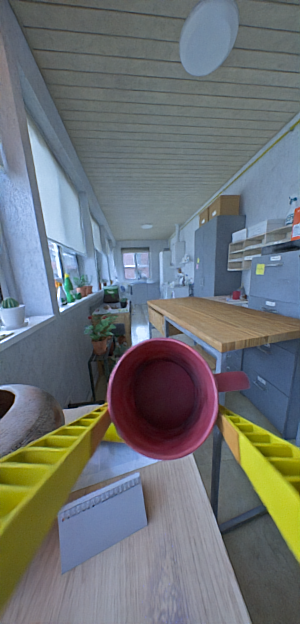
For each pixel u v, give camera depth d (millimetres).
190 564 280
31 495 52
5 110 821
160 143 1793
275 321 752
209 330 678
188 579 266
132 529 317
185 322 804
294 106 1452
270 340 608
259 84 1266
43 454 75
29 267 985
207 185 2717
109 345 1522
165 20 923
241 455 88
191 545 299
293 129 1564
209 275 2535
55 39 976
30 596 258
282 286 1102
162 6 874
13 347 693
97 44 1005
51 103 1274
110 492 319
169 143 1799
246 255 2022
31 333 820
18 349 721
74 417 586
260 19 936
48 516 59
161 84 1234
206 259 2596
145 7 875
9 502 54
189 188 2786
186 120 1537
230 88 1284
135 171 2257
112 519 312
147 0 853
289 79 1242
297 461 68
